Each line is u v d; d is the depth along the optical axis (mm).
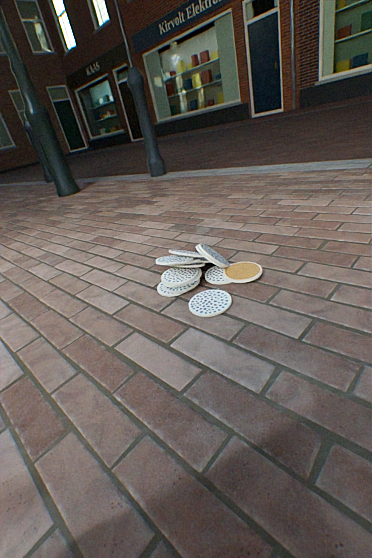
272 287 674
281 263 759
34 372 587
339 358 460
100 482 370
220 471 351
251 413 409
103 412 465
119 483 366
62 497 364
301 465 339
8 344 696
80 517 340
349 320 528
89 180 3333
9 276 1106
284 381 445
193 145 4506
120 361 562
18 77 2224
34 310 820
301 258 761
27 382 566
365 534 278
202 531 305
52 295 880
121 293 800
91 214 1756
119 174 3222
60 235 1482
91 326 688
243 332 559
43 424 470
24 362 623
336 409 390
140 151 5932
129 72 2164
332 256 737
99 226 1468
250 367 480
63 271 1039
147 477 364
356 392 403
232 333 564
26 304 864
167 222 1289
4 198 3570
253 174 1775
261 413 406
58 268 1073
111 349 601
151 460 382
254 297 654
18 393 544
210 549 291
